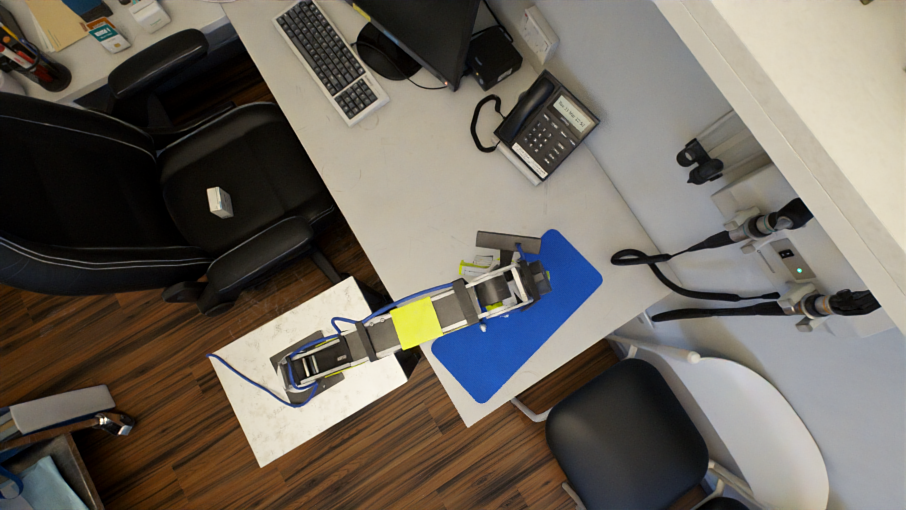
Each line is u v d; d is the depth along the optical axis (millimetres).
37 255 765
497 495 1672
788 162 306
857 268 302
